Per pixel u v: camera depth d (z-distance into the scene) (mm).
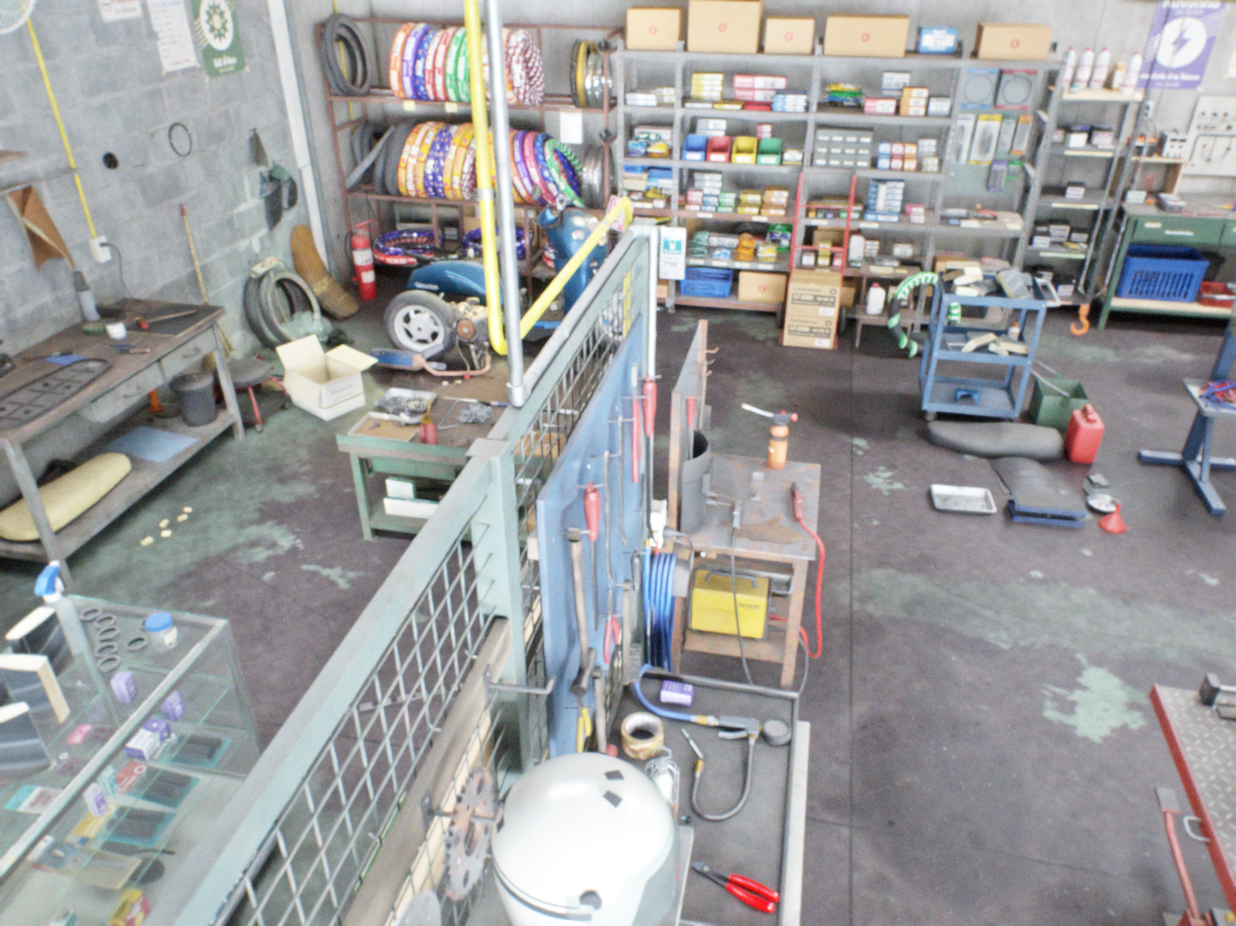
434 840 1336
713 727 2289
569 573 1610
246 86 5937
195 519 4646
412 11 7322
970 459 5185
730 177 7441
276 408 5500
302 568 4303
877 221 6444
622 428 1770
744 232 7417
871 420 5579
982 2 6487
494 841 1303
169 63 5235
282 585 4194
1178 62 6424
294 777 829
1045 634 3932
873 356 6385
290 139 6477
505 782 1600
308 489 4889
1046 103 6699
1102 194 6773
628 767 1344
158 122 5199
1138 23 6363
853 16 5955
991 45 5809
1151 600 4131
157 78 5157
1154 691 2666
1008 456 5155
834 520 4659
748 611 3373
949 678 3702
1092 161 6841
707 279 7240
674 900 1392
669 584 2649
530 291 7203
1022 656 3815
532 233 7636
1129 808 3176
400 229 7657
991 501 4743
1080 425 5055
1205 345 6557
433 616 1148
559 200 5974
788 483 3458
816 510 3302
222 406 5520
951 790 3232
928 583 4225
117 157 4930
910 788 3238
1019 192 6555
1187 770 2412
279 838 843
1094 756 3368
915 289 7057
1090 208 7003
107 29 4777
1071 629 3960
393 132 6873
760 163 6407
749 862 1966
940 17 6584
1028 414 5653
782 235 6907
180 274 5512
